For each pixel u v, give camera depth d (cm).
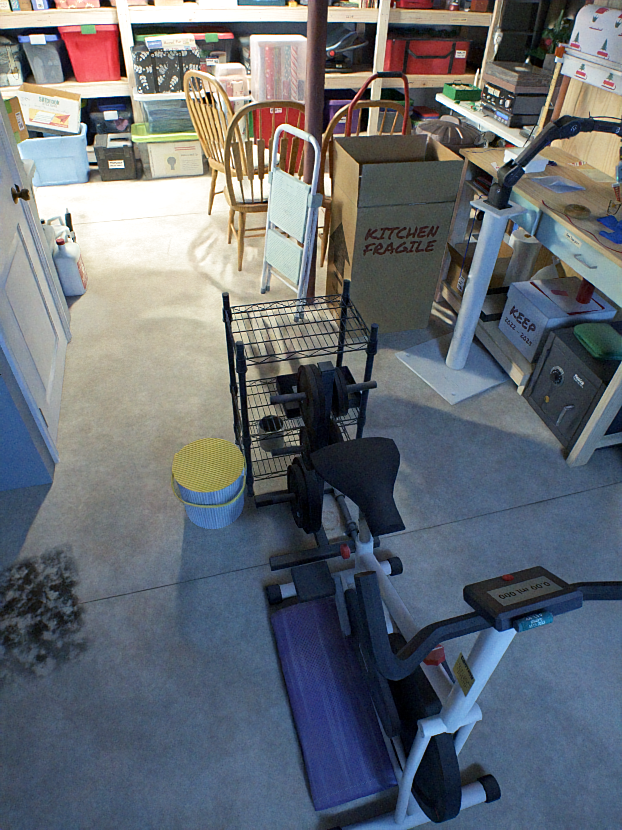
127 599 177.3
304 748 141.6
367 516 119.3
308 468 169.5
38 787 136.2
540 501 214.5
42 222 318.1
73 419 238.9
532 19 534.8
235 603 178.0
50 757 141.7
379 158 265.8
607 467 229.0
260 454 212.0
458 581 186.8
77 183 447.9
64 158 430.7
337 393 149.8
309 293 309.7
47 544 191.3
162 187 445.9
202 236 378.7
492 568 191.0
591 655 168.2
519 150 248.9
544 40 549.5
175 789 137.9
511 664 165.7
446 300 312.4
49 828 129.6
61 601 175.6
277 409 248.6
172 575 184.6
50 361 239.4
